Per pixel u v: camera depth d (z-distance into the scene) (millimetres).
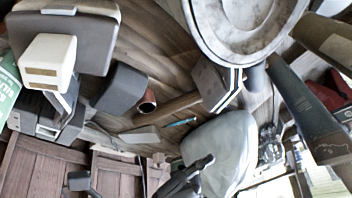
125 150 551
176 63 199
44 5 119
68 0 127
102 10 117
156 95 271
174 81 231
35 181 892
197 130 306
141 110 274
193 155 314
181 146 377
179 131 374
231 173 195
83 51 138
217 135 238
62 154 1017
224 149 213
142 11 146
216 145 236
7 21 114
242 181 180
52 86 115
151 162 1406
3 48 225
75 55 140
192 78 213
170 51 184
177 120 330
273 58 76
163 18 146
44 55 102
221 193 228
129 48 198
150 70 224
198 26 52
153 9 140
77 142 1165
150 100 242
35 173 918
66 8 106
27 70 103
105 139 485
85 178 143
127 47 197
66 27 117
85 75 260
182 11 51
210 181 249
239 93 198
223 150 215
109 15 119
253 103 199
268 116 204
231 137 205
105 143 515
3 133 905
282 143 214
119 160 1249
